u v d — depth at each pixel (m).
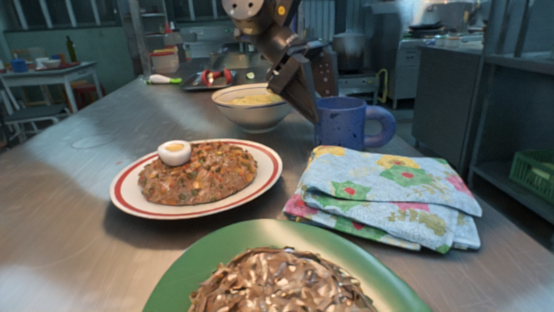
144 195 0.396
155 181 0.382
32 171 0.512
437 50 2.254
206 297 0.215
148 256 0.311
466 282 0.263
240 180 0.396
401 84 3.628
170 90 1.067
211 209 0.347
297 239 0.296
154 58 4.341
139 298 0.264
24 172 0.510
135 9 1.208
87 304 0.261
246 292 0.212
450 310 0.239
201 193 0.370
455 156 2.161
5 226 0.371
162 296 0.240
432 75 2.350
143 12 3.754
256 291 0.212
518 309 0.237
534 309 0.236
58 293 0.273
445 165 0.410
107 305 0.259
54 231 0.357
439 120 2.311
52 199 0.425
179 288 0.249
